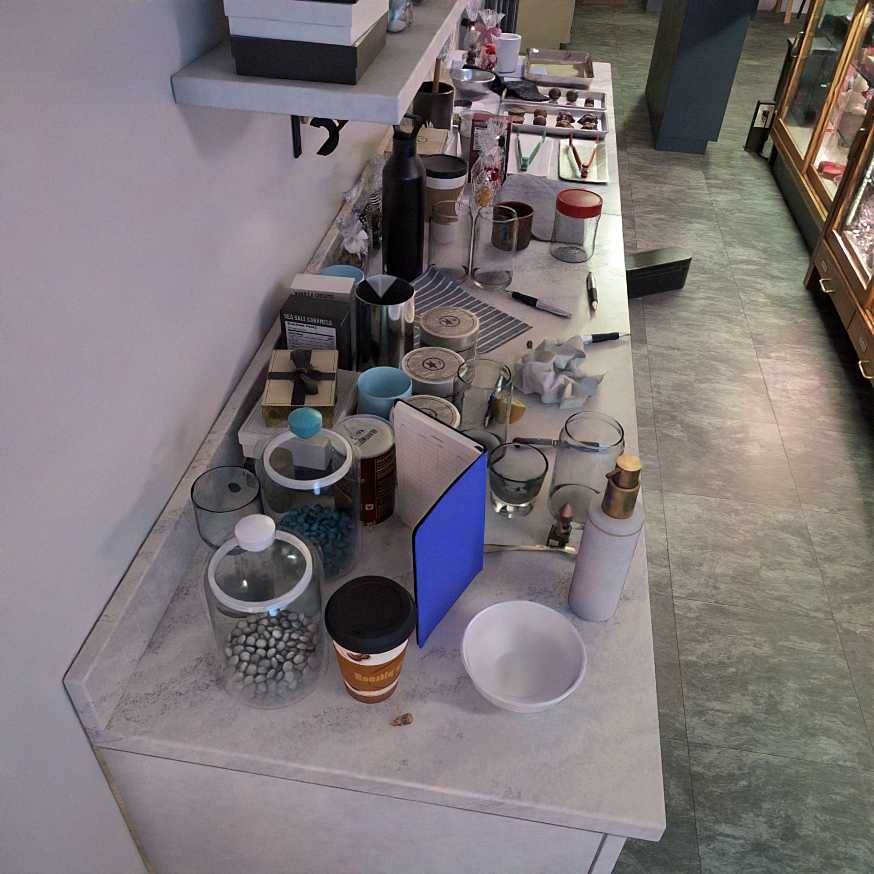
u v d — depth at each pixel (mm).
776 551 2185
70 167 606
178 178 790
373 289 1142
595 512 782
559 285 1435
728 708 1803
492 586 891
